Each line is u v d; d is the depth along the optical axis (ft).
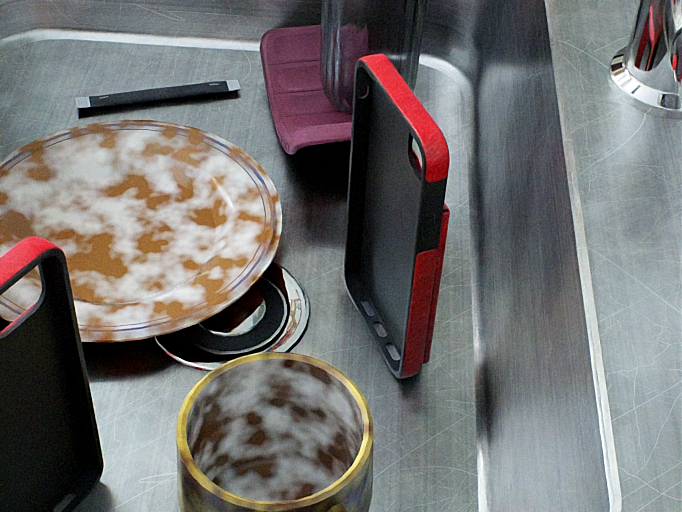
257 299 2.119
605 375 1.294
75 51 2.684
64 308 1.571
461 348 2.066
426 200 1.692
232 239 2.181
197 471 1.529
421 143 1.641
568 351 1.438
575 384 1.384
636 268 1.420
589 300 1.386
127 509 1.798
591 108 1.655
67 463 1.778
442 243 1.784
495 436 1.863
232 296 2.063
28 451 1.667
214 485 1.515
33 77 2.605
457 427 1.938
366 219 2.044
